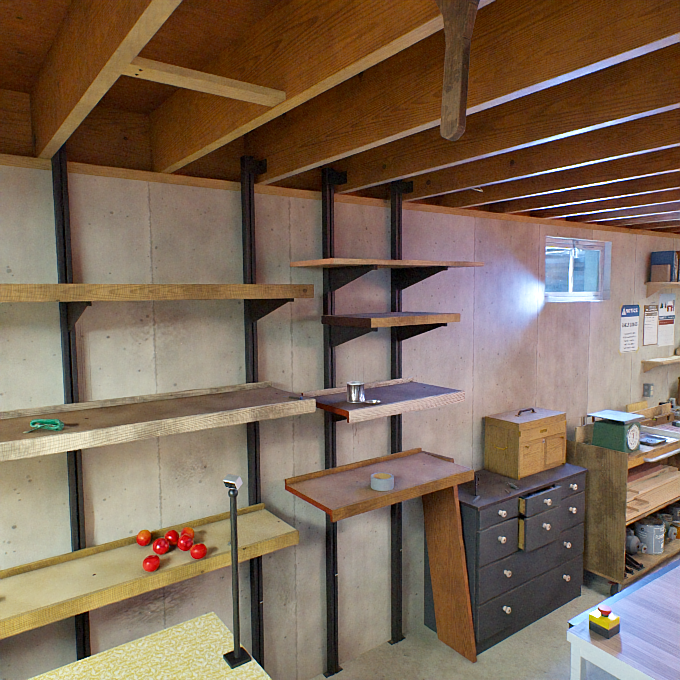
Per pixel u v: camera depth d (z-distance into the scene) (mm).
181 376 2186
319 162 1952
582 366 3874
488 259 3219
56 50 1497
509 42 1289
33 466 1901
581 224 3761
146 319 2092
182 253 2157
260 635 2425
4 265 1814
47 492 1931
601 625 1804
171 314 2147
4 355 1830
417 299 2908
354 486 2410
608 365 4077
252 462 2346
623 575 3230
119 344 2040
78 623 1978
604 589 3426
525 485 3004
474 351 3198
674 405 4445
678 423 3895
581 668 1819
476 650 2808
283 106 1366
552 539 3031
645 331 4359
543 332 3580
